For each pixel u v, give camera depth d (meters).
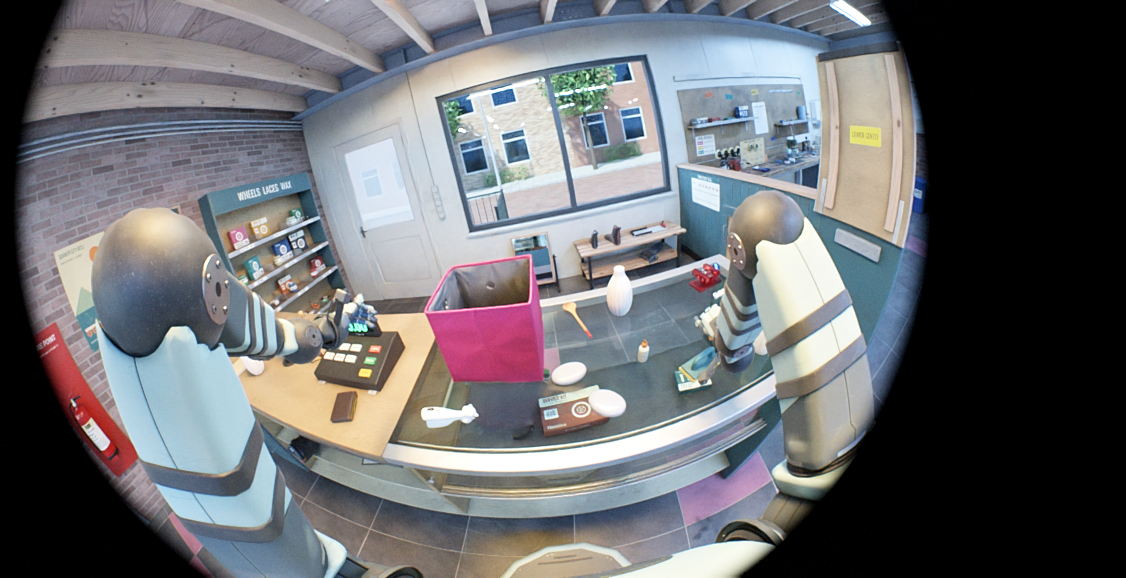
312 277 2.549
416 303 3.047
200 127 1.475
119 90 0.549
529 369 0.594
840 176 0.410
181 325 0.060
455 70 2.491
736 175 1.362
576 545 0.332
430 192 2.838
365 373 0.687
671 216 2.426
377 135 2.795
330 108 2.816
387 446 0.456
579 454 0.353
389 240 3.085
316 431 0.490
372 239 3.113
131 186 0.826
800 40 1.285
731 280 0.199
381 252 3.138
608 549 0.268
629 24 2.044
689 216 2.197
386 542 0.492
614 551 0.249
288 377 0.730
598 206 2.600
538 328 0.610
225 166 1.790
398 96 2.651
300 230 2.615
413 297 3.221
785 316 0.090
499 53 2.378
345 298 0.336
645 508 0.445
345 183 3.005
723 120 2.026
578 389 0.530
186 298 0.066
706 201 1.851
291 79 1.839
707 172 1.750
